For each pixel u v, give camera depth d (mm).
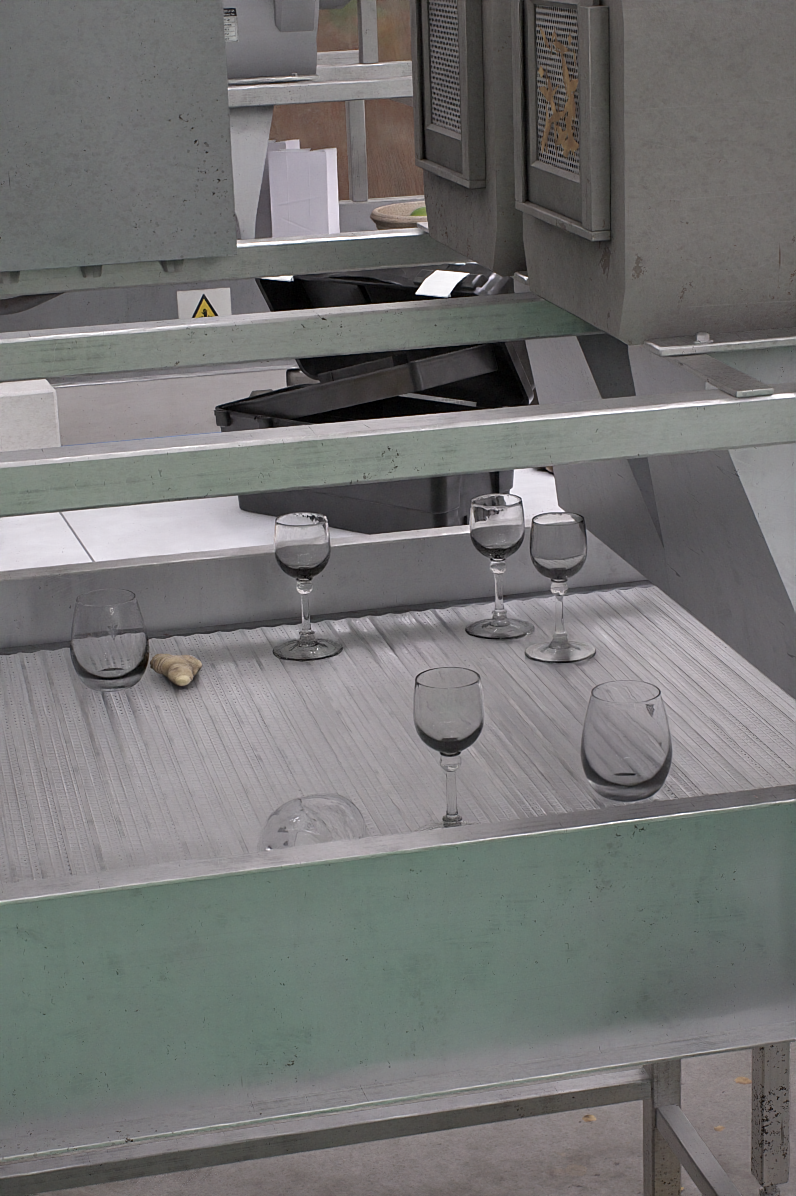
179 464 1605
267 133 4692
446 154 2289
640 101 1772
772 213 1822
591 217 1830
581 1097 2918
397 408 3987
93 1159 2796
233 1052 1828
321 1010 1835
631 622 2567
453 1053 1874
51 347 2042
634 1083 2930
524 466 1665
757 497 1907
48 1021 1784
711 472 1982
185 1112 1832
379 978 1839
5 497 1583
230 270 2545
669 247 1811
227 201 2432
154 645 2553
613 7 1776
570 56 1979
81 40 2351
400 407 3983
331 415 4084
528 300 2133
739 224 1819
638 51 1760
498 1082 1859
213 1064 1827
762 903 1901
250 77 4643
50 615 2570
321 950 1820
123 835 2034
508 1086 3477
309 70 4663
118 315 4650
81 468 1590
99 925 1771
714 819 1868
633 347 2077
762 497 1908
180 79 2385
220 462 1611
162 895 1776
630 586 2700
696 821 1865
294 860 1768
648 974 1895
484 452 1654
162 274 2529
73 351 2048
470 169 2185
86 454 1593
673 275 1818
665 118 1780
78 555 3766
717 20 1768
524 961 1865
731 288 1834
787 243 1832
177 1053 1817
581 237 1916
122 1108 1820
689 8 1761
